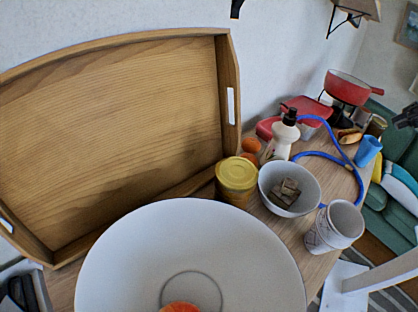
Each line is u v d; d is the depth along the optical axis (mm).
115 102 234
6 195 156
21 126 153
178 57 267
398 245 754
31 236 190
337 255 278
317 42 569
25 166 171
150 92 263
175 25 242
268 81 510
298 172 378
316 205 295
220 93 350
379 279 532
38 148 179
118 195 295
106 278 192
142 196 332
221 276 244
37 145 177
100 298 168
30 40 122
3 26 86
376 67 1095
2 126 133
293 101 593
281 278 203
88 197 257
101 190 269
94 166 247
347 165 455
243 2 269
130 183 304
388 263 530
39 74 147
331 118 690
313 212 355
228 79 315
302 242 304
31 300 193
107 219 296
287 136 349
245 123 564
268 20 354
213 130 387
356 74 1280
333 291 771
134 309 185
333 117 679
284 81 573
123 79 227
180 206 265
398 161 1016
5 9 76
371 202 859
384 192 864
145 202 342
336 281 816
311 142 552
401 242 732
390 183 811
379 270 566
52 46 147
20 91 137
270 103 597
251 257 244
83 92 197
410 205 697
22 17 97
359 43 1041
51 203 213
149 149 304
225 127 386
